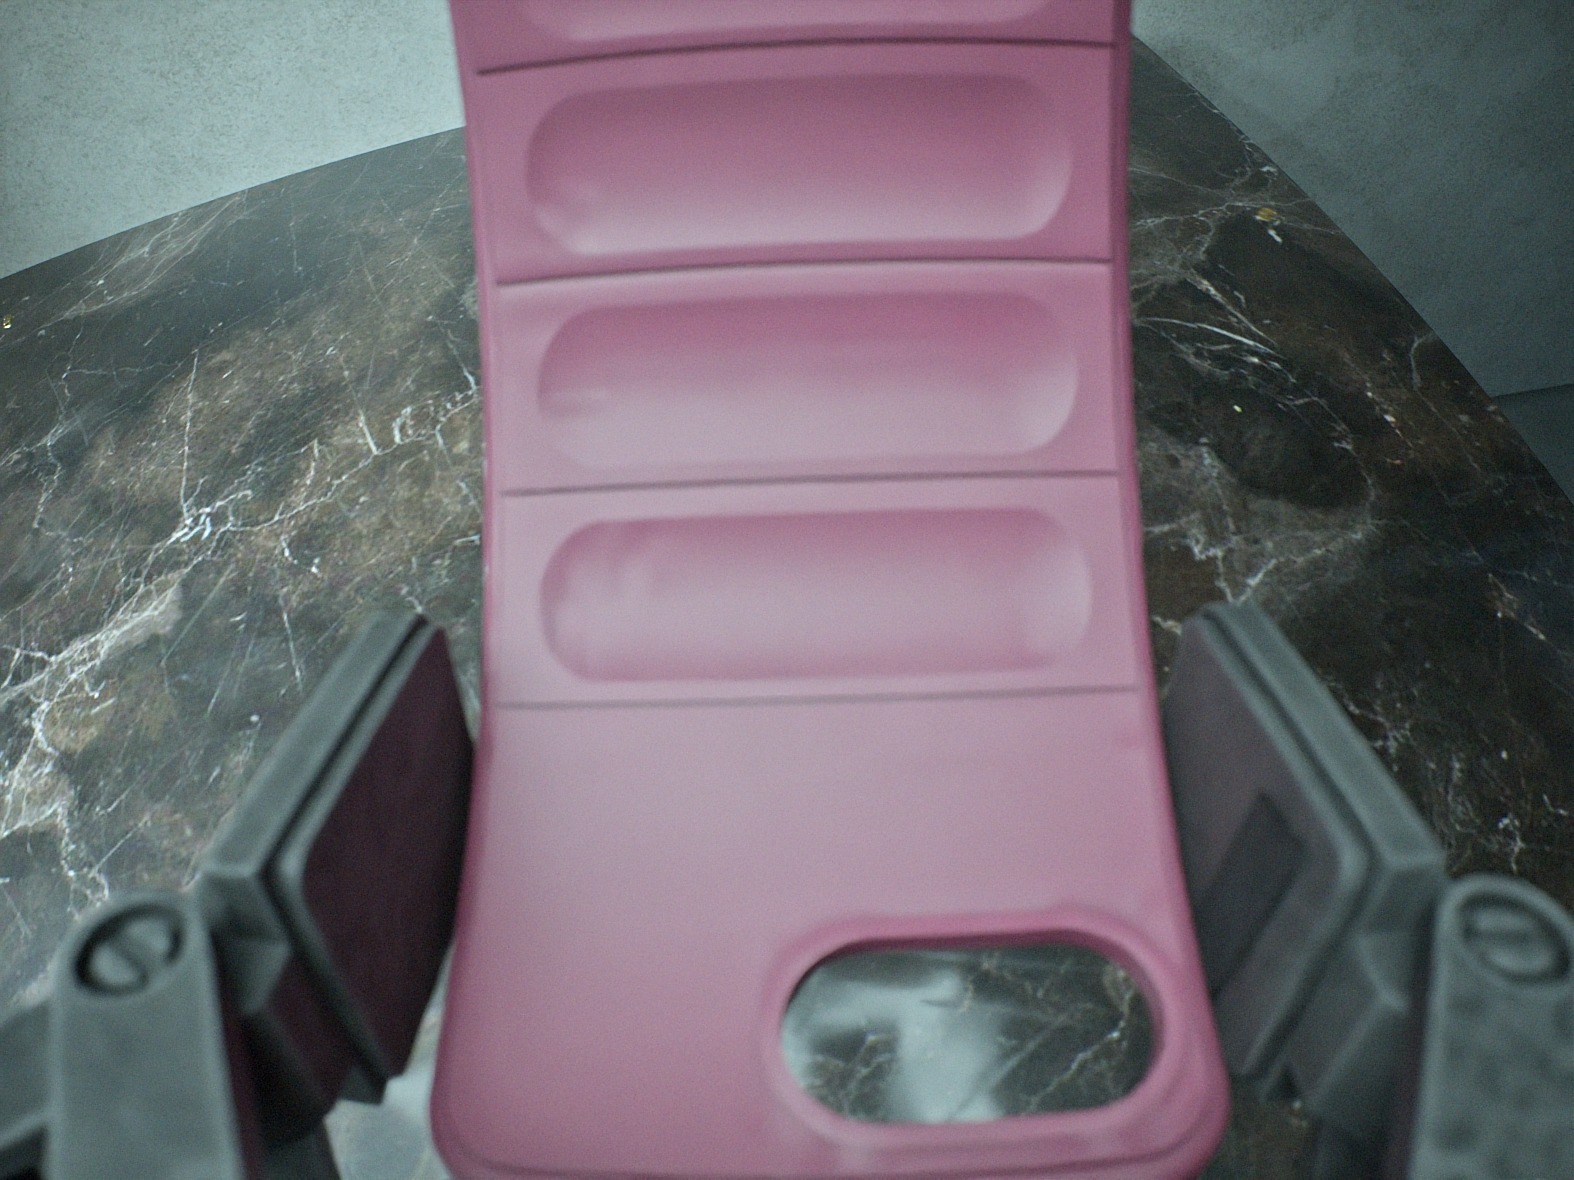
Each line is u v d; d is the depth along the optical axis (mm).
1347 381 550
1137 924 84
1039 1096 345
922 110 93
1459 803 389
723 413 103
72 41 737
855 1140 72
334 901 68
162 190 904
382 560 533
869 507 101
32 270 826
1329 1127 63
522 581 102
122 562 557
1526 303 1486
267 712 480
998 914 86
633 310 101
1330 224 650
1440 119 1121
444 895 91
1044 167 95
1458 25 989
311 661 496
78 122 807
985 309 100
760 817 93
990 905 87
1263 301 599
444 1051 81
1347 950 62
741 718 97
